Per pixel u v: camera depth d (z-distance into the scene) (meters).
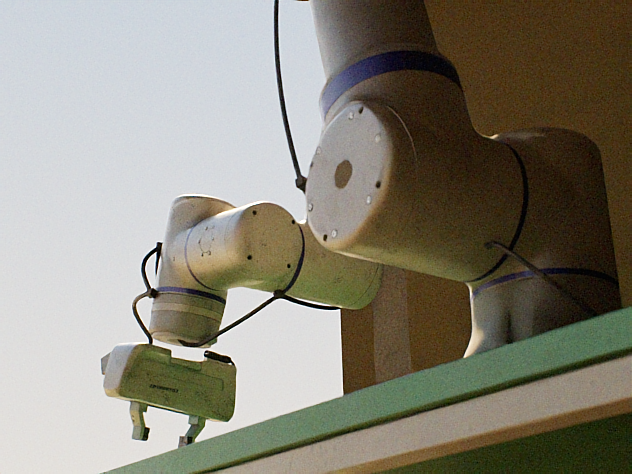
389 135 1.139
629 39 2.128
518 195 1.209
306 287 1.545
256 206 1.464
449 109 1.215
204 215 1.593
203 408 1.596
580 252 1.233
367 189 1.146
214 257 1.490
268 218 1.467
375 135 1.153
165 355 1.546
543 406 0.958
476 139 1.217
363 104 1.187
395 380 1.076
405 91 1.210
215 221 1.510
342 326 2.526
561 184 1.252
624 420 1.104
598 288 1.225
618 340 0.908
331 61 1.302
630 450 1.220
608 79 2.141
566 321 1.189
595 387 0.925
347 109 1.208
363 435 1.104
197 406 1.589
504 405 0.988
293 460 1.169
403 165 1.132
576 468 1.297
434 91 1.219
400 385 1.070
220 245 1.473
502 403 0.990
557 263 1.223
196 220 1.590
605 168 2.097
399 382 1.071
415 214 1.148
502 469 1.295
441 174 1.156
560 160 1.272
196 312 1.567
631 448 1.212
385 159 1.132
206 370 1.605
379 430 1.090
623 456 1.246
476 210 1.180
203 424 1.604
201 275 1.538
